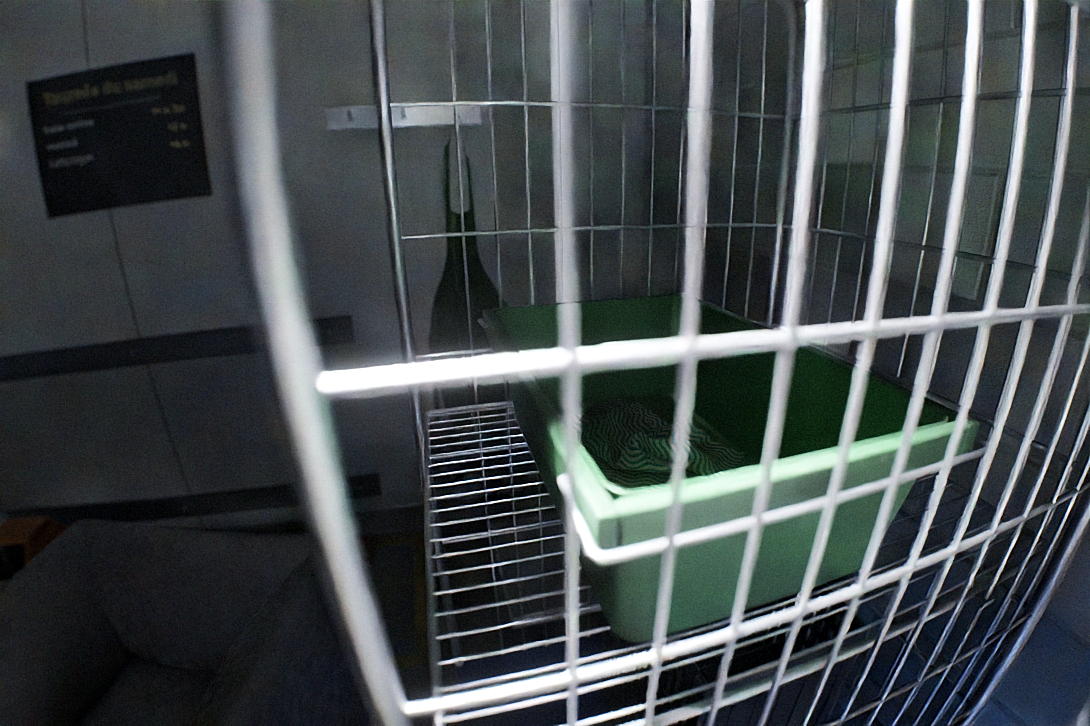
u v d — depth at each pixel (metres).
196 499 1.723
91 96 1.201
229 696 0.581
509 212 1.693
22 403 1.437
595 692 1.127
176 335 1.515
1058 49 0.467
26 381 1.420
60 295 1.373
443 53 1.461
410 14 1.393
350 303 1.660
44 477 1.543
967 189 0.589
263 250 0.162
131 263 1.415
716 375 0.818
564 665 0.419
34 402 1.451
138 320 1.480
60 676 0.677
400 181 1.567
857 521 0.445
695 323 0.227
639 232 1.839
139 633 0.808
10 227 1.251
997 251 0.564
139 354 1.498
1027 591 0.488
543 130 1.625
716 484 0.342
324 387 0.193
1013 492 0.565
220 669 0.655
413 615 1.591
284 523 1.873
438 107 1.502
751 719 0.671
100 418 1.543
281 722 0.620
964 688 0.687
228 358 1.609
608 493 0.348
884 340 0.846
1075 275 0.305
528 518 1.971
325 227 1.554
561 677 0.295
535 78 1.558
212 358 1.593
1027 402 0.593
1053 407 0.555
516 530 1.097
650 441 0.703
